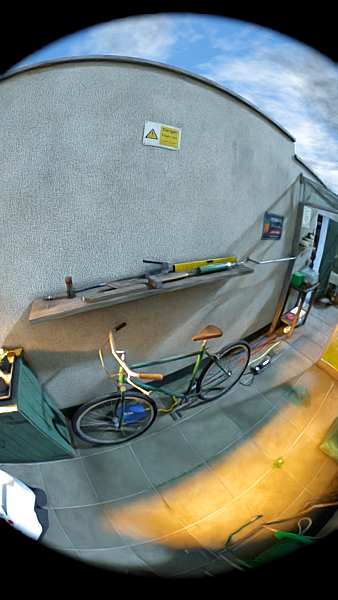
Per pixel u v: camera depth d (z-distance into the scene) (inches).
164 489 32.92
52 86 11.87
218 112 33.39
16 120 12.72
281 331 104.11
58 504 18.73
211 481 35.33
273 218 63.62
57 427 36.88
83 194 30.13
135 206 37.11
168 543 14.19
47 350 38.81
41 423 28.34
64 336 40.32
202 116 32.52
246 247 61.72
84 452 40.20
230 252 58.44
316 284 94.24
